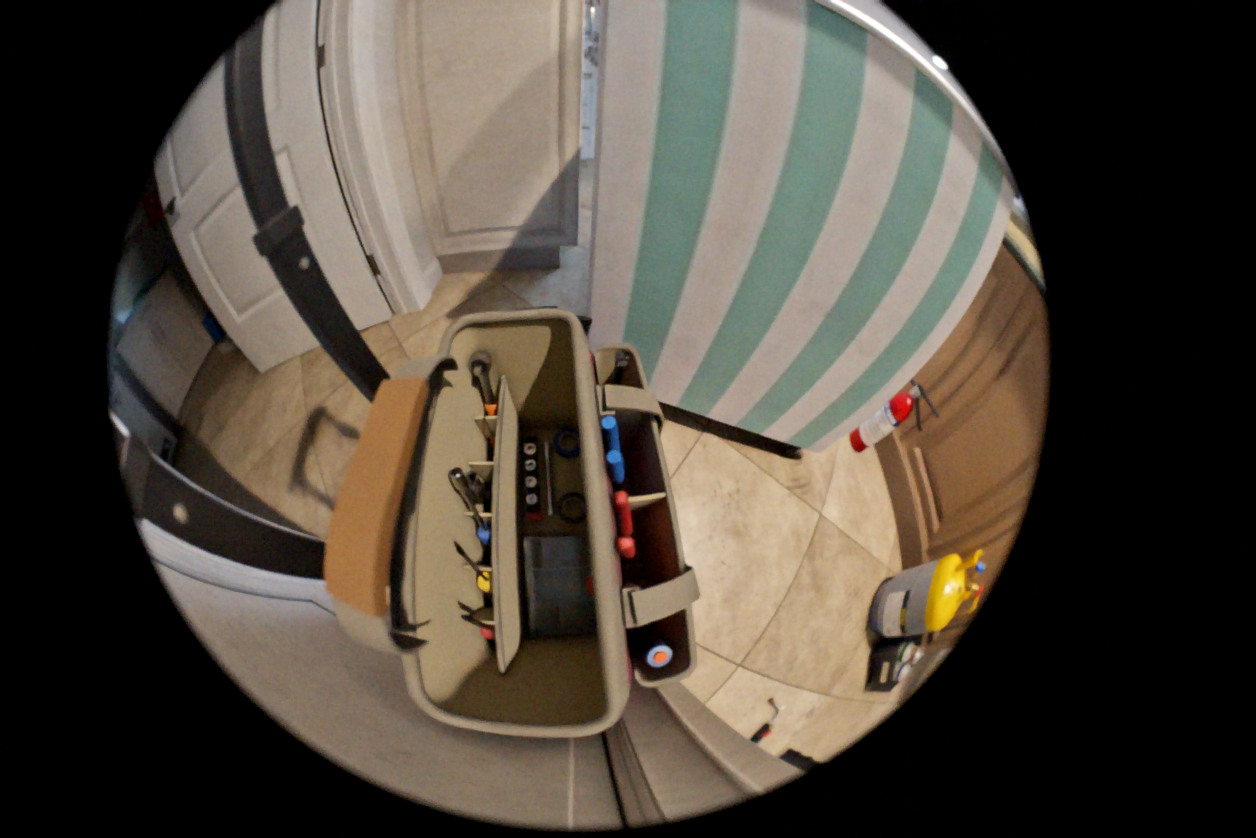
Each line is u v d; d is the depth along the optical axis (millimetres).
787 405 463
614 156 287
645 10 114
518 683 139
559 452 532
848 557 368
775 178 220
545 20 356
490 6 280
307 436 578
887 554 314
